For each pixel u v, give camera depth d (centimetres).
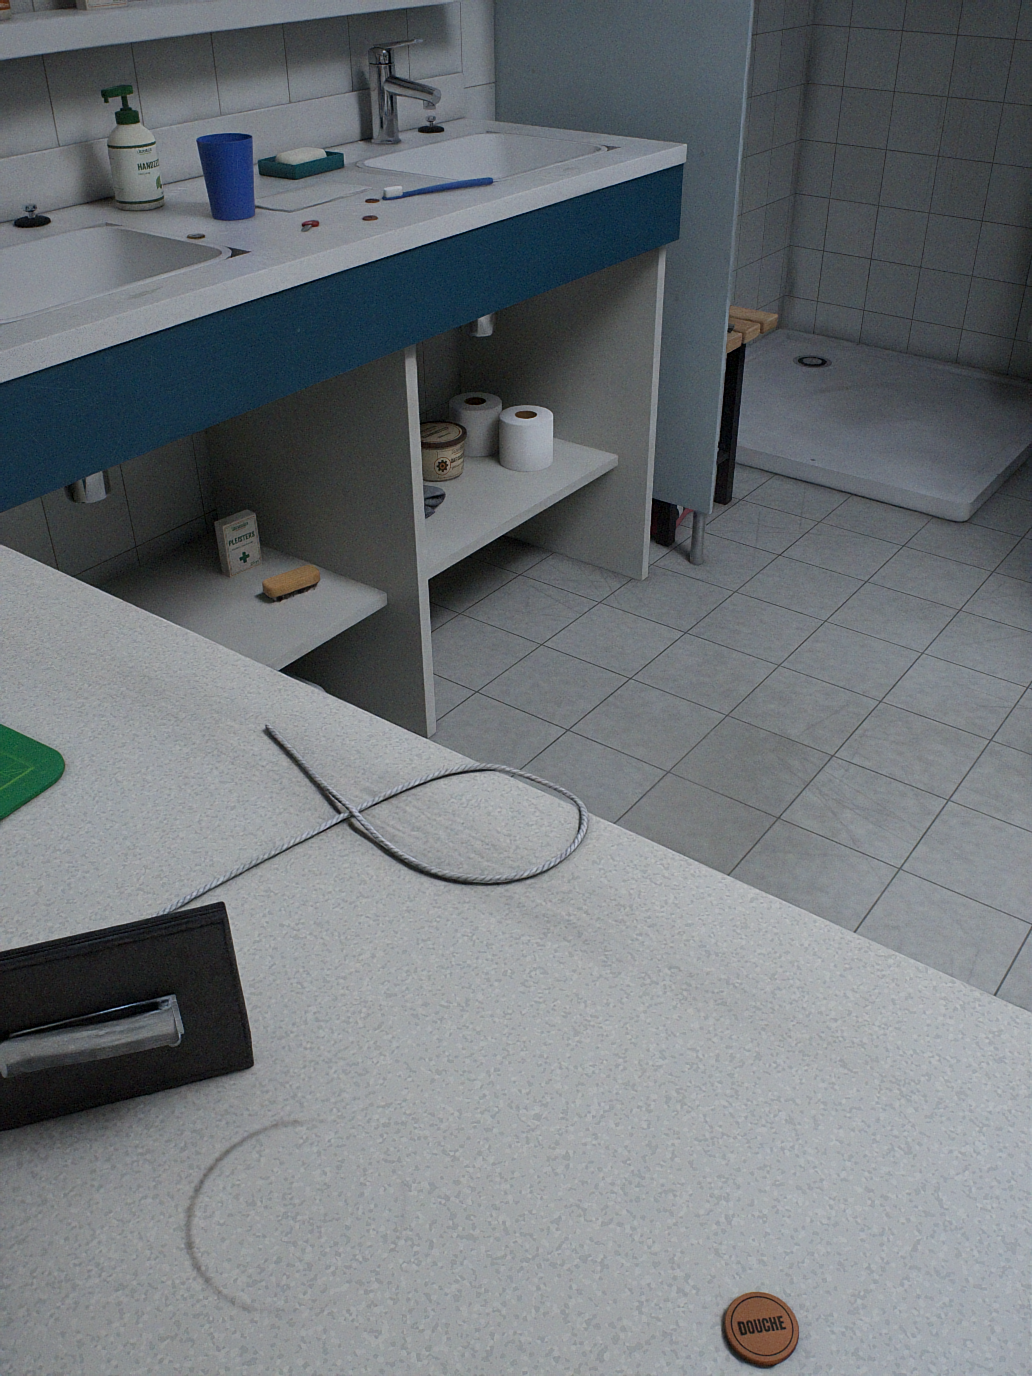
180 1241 35.9
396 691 208.8
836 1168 37.8
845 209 351.0
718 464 281.2
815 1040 42.0
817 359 358.1
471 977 44.6
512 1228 36.3
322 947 45.9
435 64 222.7
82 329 125.9
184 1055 39.9
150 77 177.1
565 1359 33.0
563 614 244.0
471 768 54.6
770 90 325.5
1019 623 240.1
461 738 209.6
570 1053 41.7
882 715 214.3
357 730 57.4
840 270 360.2
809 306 371.3
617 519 251.6
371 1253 35.6
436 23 219.4
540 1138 38.9
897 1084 40.5
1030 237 324.3
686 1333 33.5
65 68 166.1
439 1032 42.5
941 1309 34.0
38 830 51.6
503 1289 34.7
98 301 133.2
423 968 45.0
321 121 204.1
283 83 196.7
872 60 327.6
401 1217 36.6
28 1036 36.9
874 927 171.5
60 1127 39.2
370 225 160.5
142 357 133.6
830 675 225.1
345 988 44.2
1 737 56.7
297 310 149.7
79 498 159.3
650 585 253.6
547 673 226.3
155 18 162.7
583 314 233.7
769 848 185.6
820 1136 38.8
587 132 217.8
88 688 60.5
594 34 220.2
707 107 213.9
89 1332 33.6
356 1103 40.0
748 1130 39.0
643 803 194.8
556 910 47.4
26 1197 37.1
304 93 200.9
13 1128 39.2
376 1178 37.7
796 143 347.6
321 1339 33.5
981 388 338.8
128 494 199.6
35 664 62.4
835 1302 34.2
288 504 203.4
